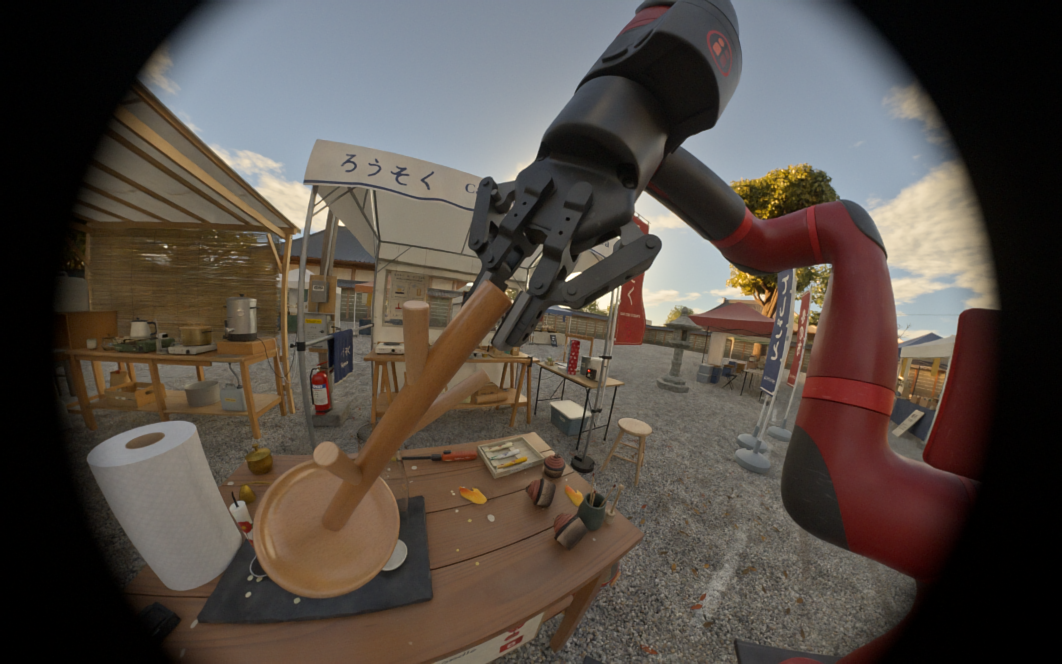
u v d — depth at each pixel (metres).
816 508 0.122
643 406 3.233
